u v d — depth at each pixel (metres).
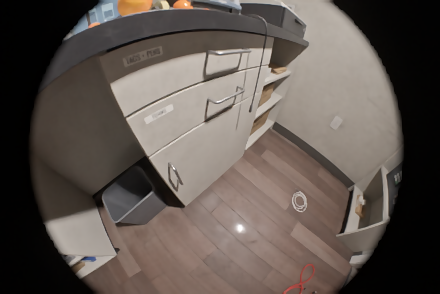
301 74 0.763
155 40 0.149
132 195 0.707
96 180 0.652
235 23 0.190
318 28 0.440
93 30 0.063
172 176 0.436
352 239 0.461
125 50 0.128
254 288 0.468
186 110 0.306
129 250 0.572
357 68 0.403
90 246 0.335
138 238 0.637
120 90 0.163
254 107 0.594
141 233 0.661
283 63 0.798
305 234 0.661
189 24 0.143
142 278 0.467
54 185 0.317
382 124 0.405
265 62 0.416
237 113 0.507
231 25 0.189
